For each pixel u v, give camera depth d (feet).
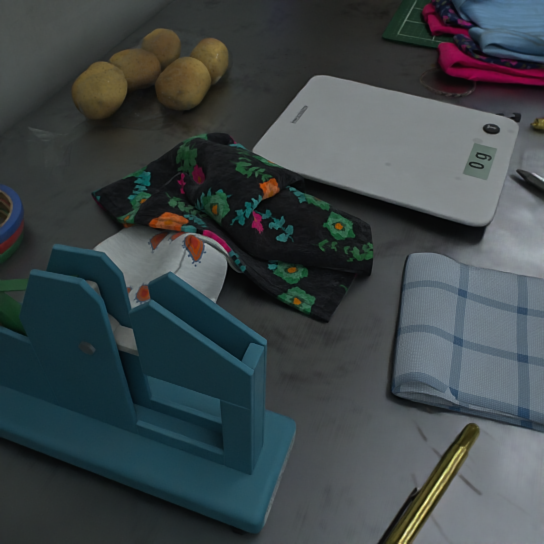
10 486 1.246
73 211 1.864
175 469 1.175
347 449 1.314
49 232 1.795
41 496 1.232
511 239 1.800
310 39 2.730
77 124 2.210
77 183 1.964
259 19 2.874
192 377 0.975
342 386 1.428
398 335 1.503
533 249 1.771
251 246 1.655
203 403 1.280
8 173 1.996
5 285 1.059
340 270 1.653
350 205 1.903
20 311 1.028
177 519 1.203
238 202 1.642
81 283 0.900
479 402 1.373
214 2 3.009
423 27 2.812
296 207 1.740
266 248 1.671
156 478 1.163
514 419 1.367
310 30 2.796
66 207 1.878
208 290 1.539
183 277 1.472
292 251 1.661
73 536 1.177
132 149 2.103
